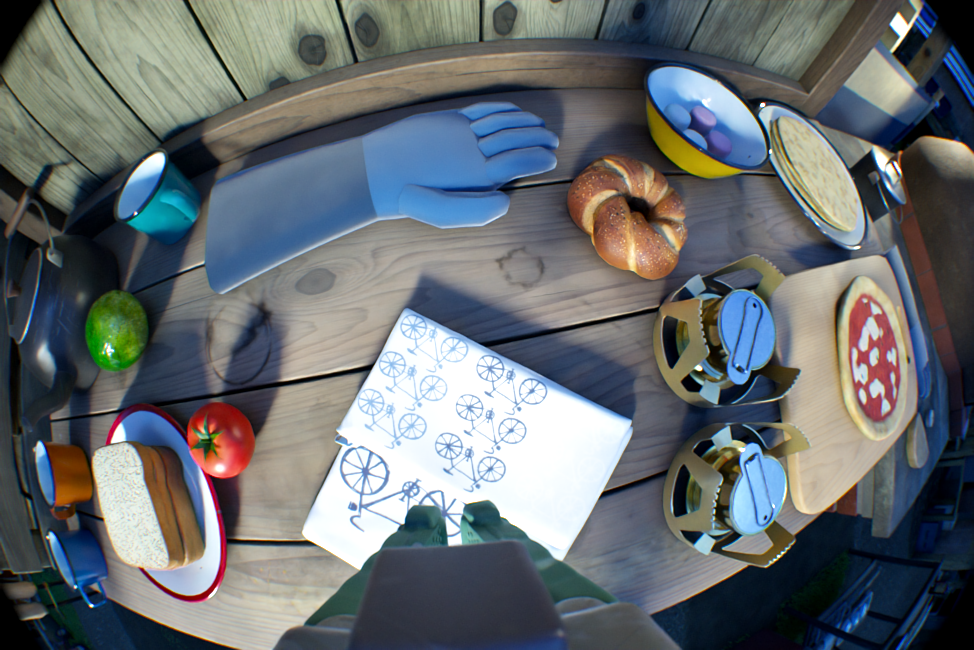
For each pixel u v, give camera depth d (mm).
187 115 252
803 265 292
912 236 386
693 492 227
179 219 269
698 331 204
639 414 256
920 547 732
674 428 254
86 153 199
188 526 203
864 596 617
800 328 257
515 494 227
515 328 271
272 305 273
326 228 261
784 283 267
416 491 235
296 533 230
